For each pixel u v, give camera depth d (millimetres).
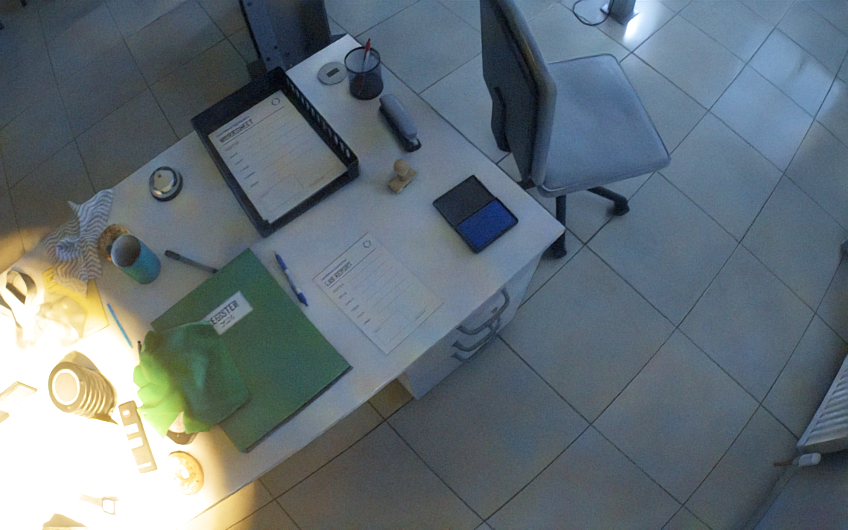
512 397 1522
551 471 1371
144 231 1047
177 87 2278
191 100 2230
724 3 2627
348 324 945
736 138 2093
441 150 1173
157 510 696
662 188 1958
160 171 1081
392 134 1198
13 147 2078
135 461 737
